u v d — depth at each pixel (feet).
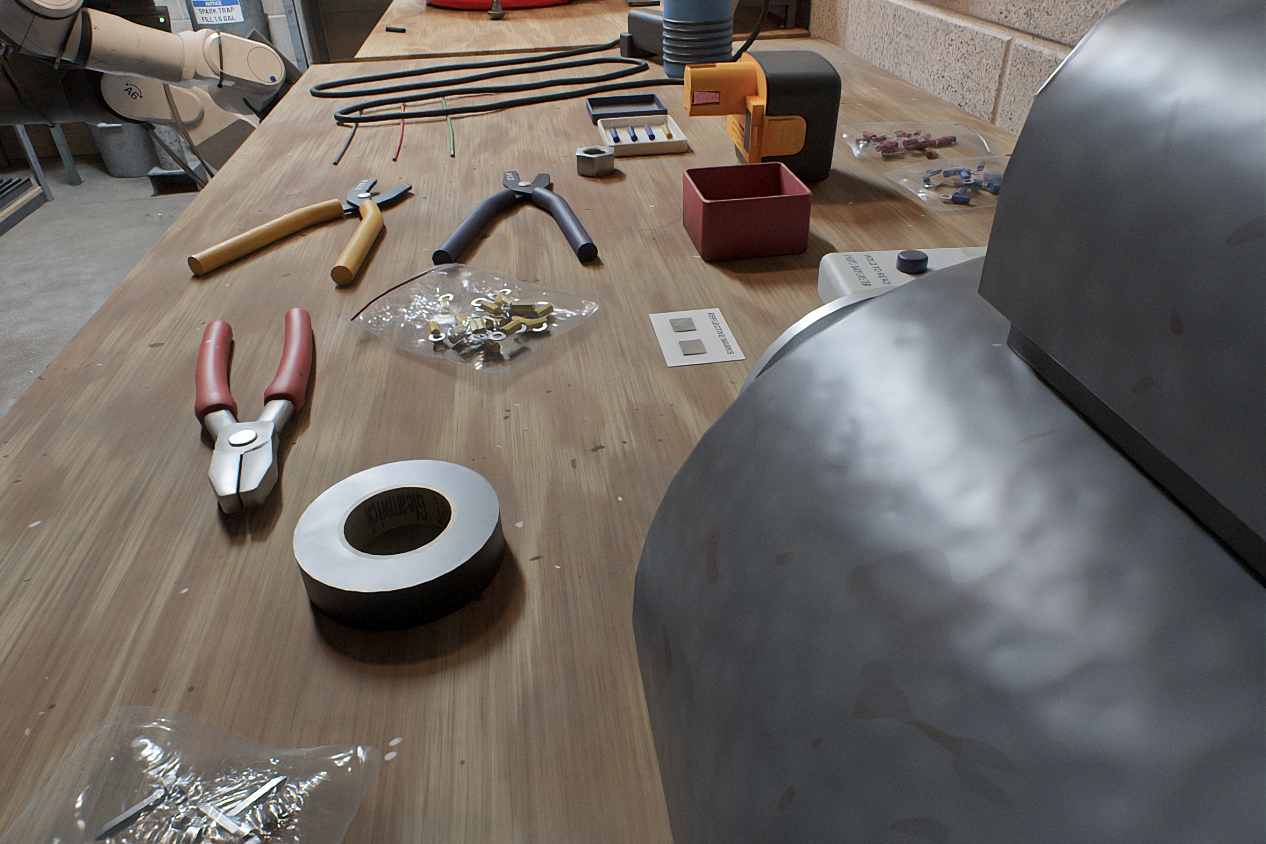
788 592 0.355
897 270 1.469
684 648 0.417
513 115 2.822
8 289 9.056
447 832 0.728
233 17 11.540
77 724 0.831
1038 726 0.250
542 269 1.738
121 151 12.079
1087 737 0.240
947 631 0.289
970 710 0.267
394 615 0.910
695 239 1.789
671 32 3.131
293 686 0.863
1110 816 0.224
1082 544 0.281
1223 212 0.239
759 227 1.718
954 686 0.276
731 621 0.381
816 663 0.324
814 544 0.356
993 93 2.619
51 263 9.641
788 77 1.959
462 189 2.186
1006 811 0.243
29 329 8.233
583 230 1.807
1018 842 0.236
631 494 1.111
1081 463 0.306
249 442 1.160
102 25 3.430
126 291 1.701
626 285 1.662
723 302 1.586
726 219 1.698
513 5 4.847
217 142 4.739
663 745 0.440
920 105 2.791
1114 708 0.241
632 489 1.120
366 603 0.899
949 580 0.300
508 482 1.140
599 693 0.846
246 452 1.142
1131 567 0.268
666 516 0.478
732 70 2.025
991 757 0.254
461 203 2.094
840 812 0.285
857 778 0.285
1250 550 0.250
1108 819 0.224
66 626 0.941
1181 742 0.226
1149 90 0.275
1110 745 0.235
